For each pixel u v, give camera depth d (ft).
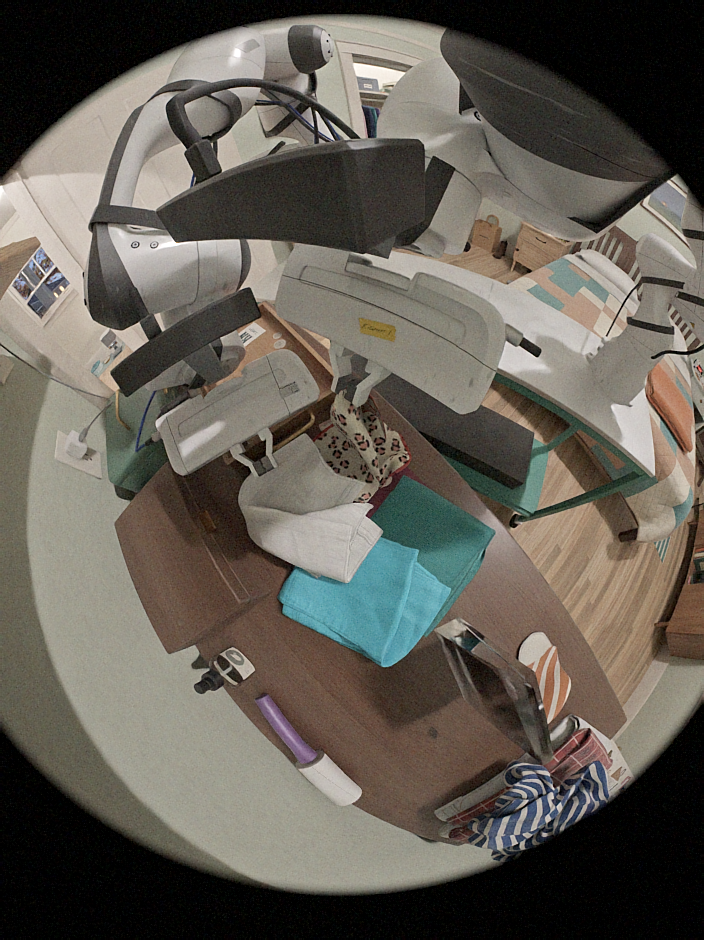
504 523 3.379
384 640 0.731
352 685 0.752
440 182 0.239
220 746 0.484
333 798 0.351
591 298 2.603
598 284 2.814
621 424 1.030
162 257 0.427
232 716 0.706
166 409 0.834
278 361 0.878
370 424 1.155
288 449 1.052
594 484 3.225
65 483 0.752
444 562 0.875
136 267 0.389
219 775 0.324
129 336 3.247
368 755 0.572
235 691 0.765
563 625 0.668
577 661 0.554
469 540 0.877
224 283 0.646
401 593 0.783
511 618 0.755
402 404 3.194
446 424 3.009
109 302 0.387
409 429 1.135
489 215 5.404
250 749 0.568
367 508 0.948
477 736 0.526
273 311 1.472
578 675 0.512
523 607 0.760
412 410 3.144
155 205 1.709
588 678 0.475
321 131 0.644
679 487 1.210
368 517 1.013
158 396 1.106
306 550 0.865
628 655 1.517
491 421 2.936
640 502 2.014
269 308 1.495
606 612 2.238
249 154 1.972
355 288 0.510
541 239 3.966
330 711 0.705
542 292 2.670
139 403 1.117
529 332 1.400
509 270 5.872
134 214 0.291
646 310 0.522
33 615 0.246
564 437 2.584
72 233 1.040
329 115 0.198
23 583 0.273
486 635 0.751
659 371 1.529
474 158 0.192
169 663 0.708
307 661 0.816
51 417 0.779
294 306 0.626
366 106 1.821
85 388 1.145
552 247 3.861
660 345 0.525
